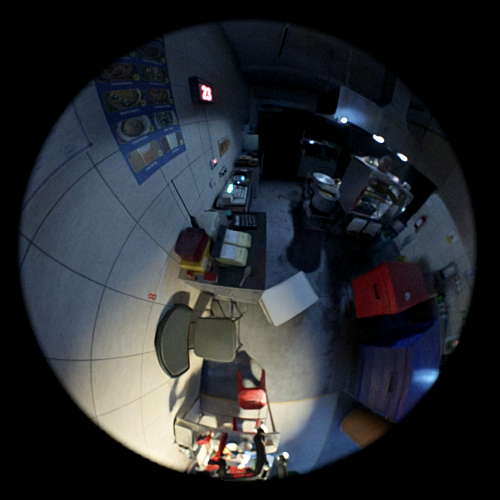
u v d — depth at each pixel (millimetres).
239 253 799
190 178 773
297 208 2586
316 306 1489
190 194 820
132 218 369
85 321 132
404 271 733
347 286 1597
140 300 418
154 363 396
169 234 648
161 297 578
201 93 417
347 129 2676
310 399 740
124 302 324
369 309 937
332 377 877
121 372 182
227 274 763
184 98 364
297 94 1968
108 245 266
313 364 1048
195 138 676
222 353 726
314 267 1817
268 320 1427
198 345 750
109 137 141
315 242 2078
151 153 367
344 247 2006
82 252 161
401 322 992
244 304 1561
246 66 815
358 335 1143
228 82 753
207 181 1073
